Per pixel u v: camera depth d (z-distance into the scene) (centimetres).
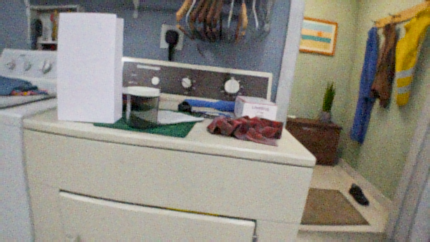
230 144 53.6
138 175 54.5
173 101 107.1
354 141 263.7
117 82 62.5
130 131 54.9
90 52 54.9
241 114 77.9
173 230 55.1
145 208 55.1
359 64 267.7
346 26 277.5
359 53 268.6
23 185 61.0
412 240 138.4
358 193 202.5
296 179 52.4
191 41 125.2
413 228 136.9
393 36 196.6
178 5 122.1
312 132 275.4
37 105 69.6
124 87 103.0
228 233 54.4
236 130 58.4
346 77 289.7
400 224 143.1
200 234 54.9
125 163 54.1
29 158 55.7
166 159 53.3
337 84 292.1
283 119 128.7
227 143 54.1
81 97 56.6
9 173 60.6
